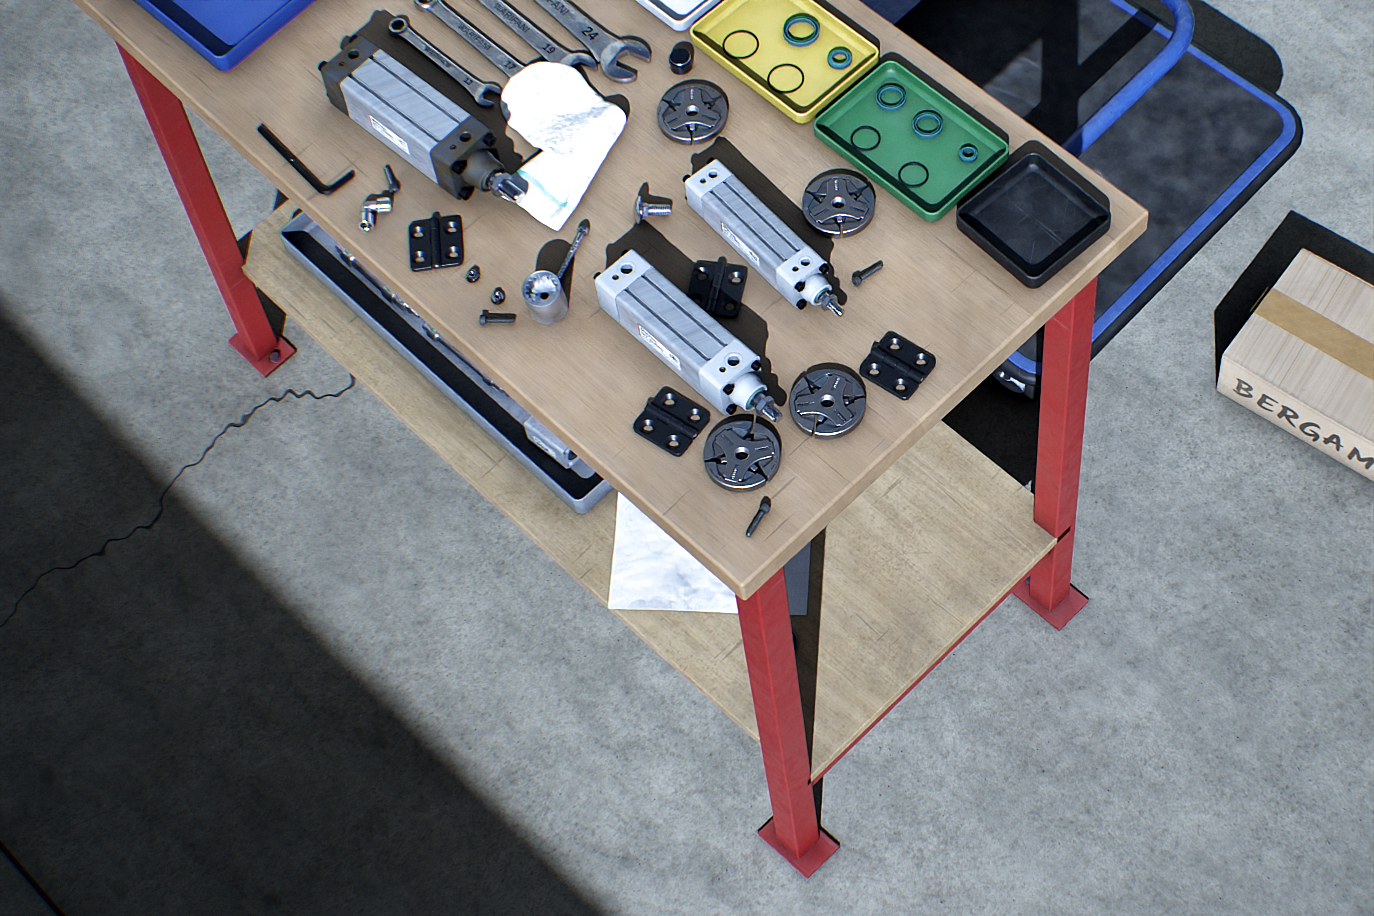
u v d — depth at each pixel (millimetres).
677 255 2616
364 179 2666
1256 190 3519
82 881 3179
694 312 2517
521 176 2646
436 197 2654
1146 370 3580
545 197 2642
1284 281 3542
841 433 2501
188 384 3565
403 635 3366
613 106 2684
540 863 3204
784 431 2510
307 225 3429
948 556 3186
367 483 3484
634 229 2633
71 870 3187
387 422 3534
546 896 3181
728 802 3249
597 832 3226
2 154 3777
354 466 3498
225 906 3166
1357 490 3484
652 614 3143
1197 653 3359
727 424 2502
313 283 3392
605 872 3199
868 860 3210
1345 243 3691
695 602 3151
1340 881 3195
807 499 2472
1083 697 3326
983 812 3244
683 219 2639
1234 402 3554
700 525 2457
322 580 3407
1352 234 3700
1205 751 3287
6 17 3918
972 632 3374
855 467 2490
